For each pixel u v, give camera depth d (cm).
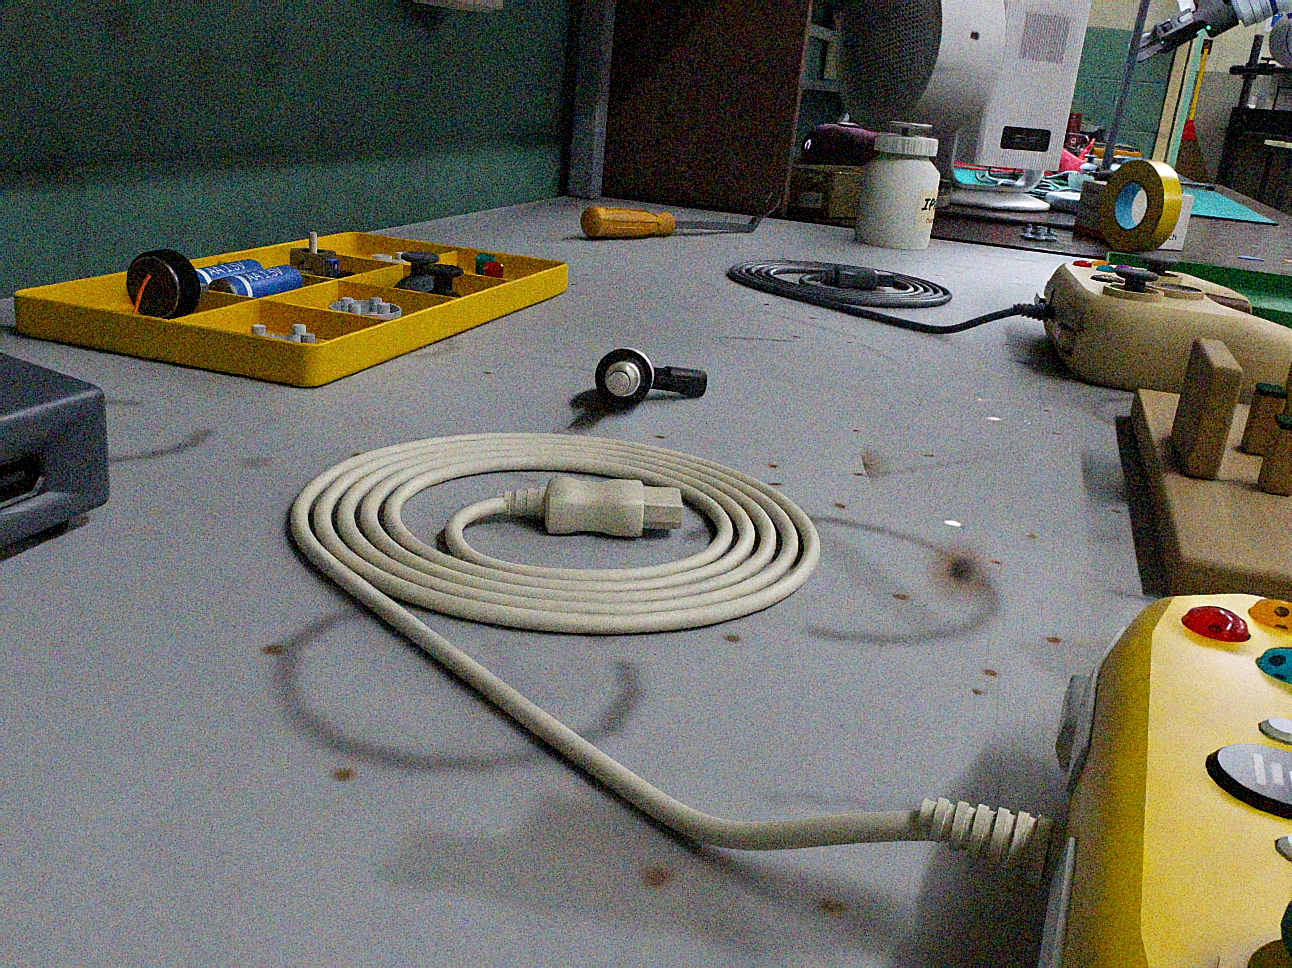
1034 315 58.8
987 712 23.9
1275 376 50.6
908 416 45.2
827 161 147.2
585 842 18.7
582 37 102.7
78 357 42.5
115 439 34.6
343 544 27.9
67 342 43.8
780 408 44.6
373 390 41.9
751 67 105.5
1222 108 844.1
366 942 16.2
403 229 79.2
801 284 69.8
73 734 20.2
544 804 19.6
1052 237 109.0
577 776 20.4
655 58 107.9
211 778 19.4
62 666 22.3
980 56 121.7
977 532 33.8
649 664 24.5
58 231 53.0
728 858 18.7
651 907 17.4
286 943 16.0
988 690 24.8
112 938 15.8
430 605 25.7
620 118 110.4
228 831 18.2
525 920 16.9
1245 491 35.7
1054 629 28.0
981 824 16.3
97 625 23.9
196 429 36.1
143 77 56.3
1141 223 103.3
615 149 111.4
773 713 23.1
